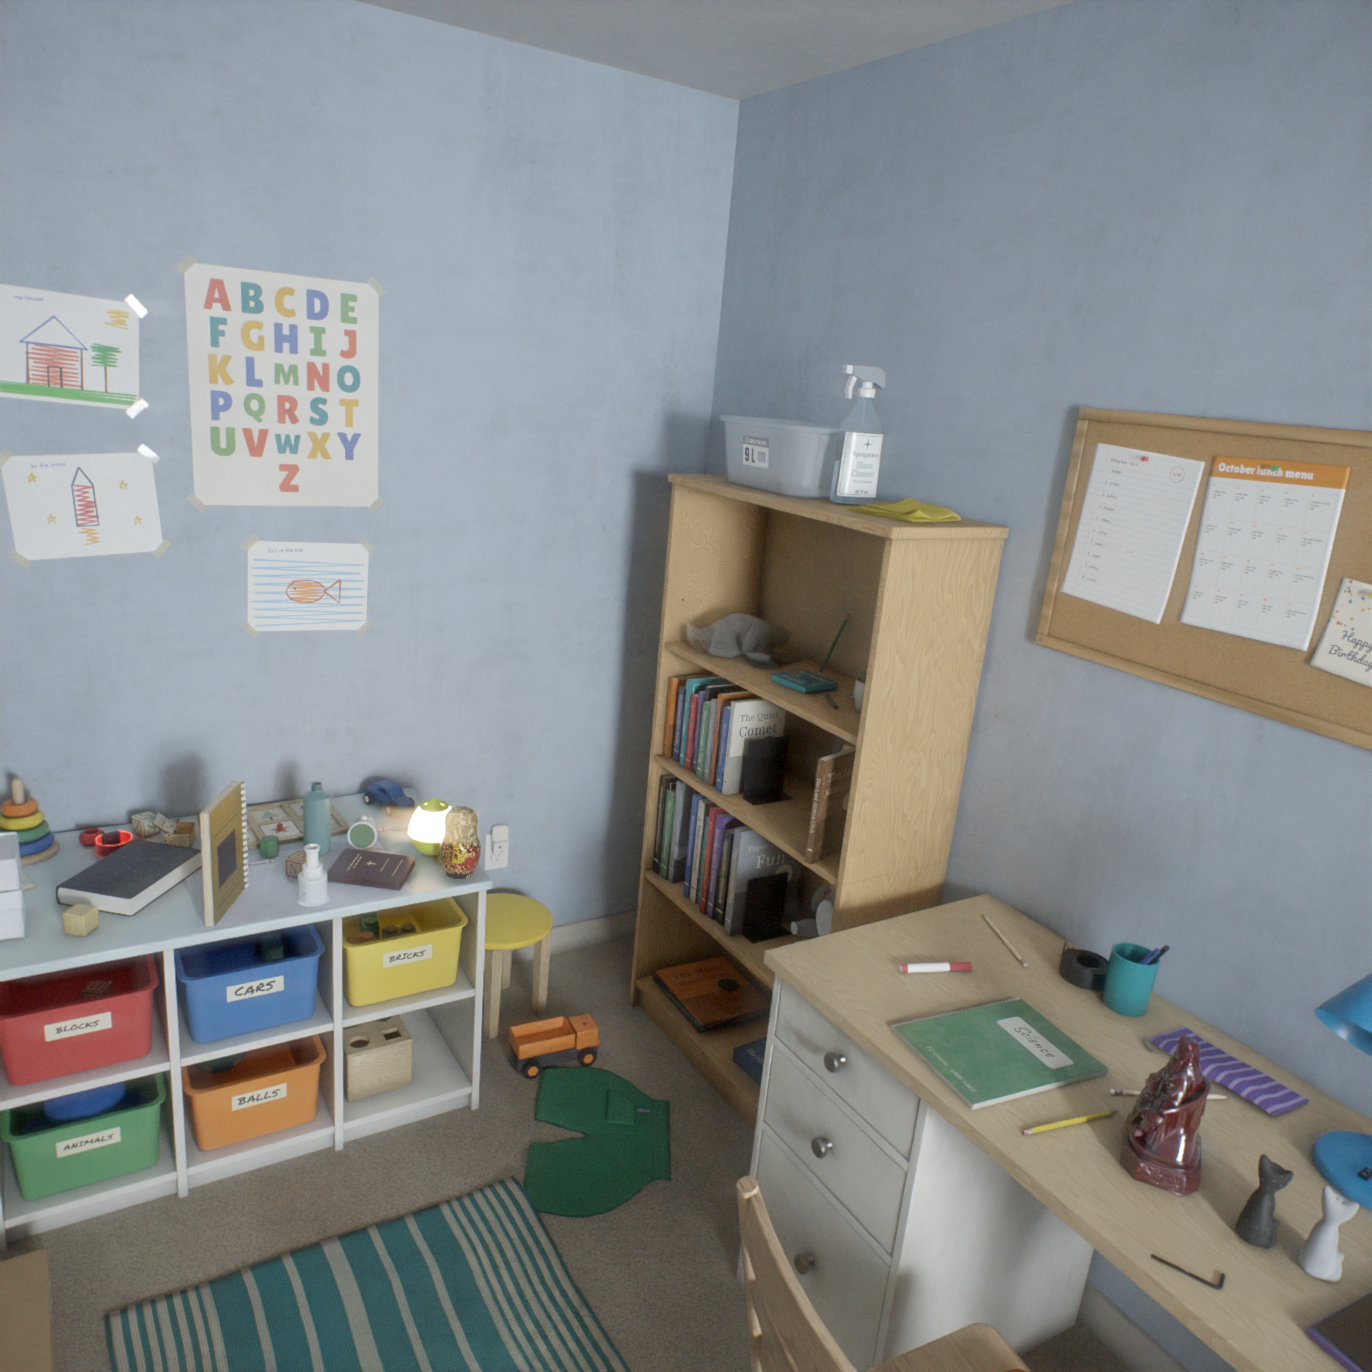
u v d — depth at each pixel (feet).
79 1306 6.327
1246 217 5.415
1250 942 5.701
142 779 8.067
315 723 8.647
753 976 9.743
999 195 6.743
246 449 7.774
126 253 7.042
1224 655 5.662
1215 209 5.550
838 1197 5.930
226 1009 7.066
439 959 7.826
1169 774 6.036
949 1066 5.255
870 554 7.931
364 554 8.453
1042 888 6.884
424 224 7.969
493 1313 6.504
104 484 7.363
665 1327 6.539
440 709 9.193
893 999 5.855
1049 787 6.771
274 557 8.099
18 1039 6.414
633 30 7.415
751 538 8.959
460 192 8.038
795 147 8.426
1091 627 6.364
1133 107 5.903
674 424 9.585
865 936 6.505
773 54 7.671
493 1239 7.050
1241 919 5.734
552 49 8.036
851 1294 5.897
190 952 8.040
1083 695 6.494
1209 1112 5.138
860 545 8.019
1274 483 5.360
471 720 9.381
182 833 7.696
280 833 8.038
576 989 9.998
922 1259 5.617
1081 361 6.320
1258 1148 4.913
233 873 7.014
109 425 7.278
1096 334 6.218
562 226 8.523
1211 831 5.843
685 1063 9.066
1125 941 6.375
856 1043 5.685
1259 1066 5.544
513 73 7.989
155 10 6.748
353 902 7.200
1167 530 5.884
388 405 8.217
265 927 6.867
